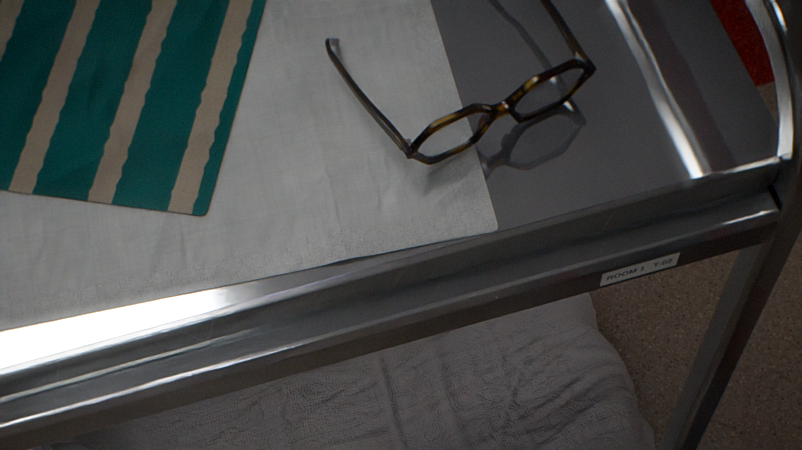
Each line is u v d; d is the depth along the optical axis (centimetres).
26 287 71.8
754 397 149.3
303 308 69.6
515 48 78.2
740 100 76.1
